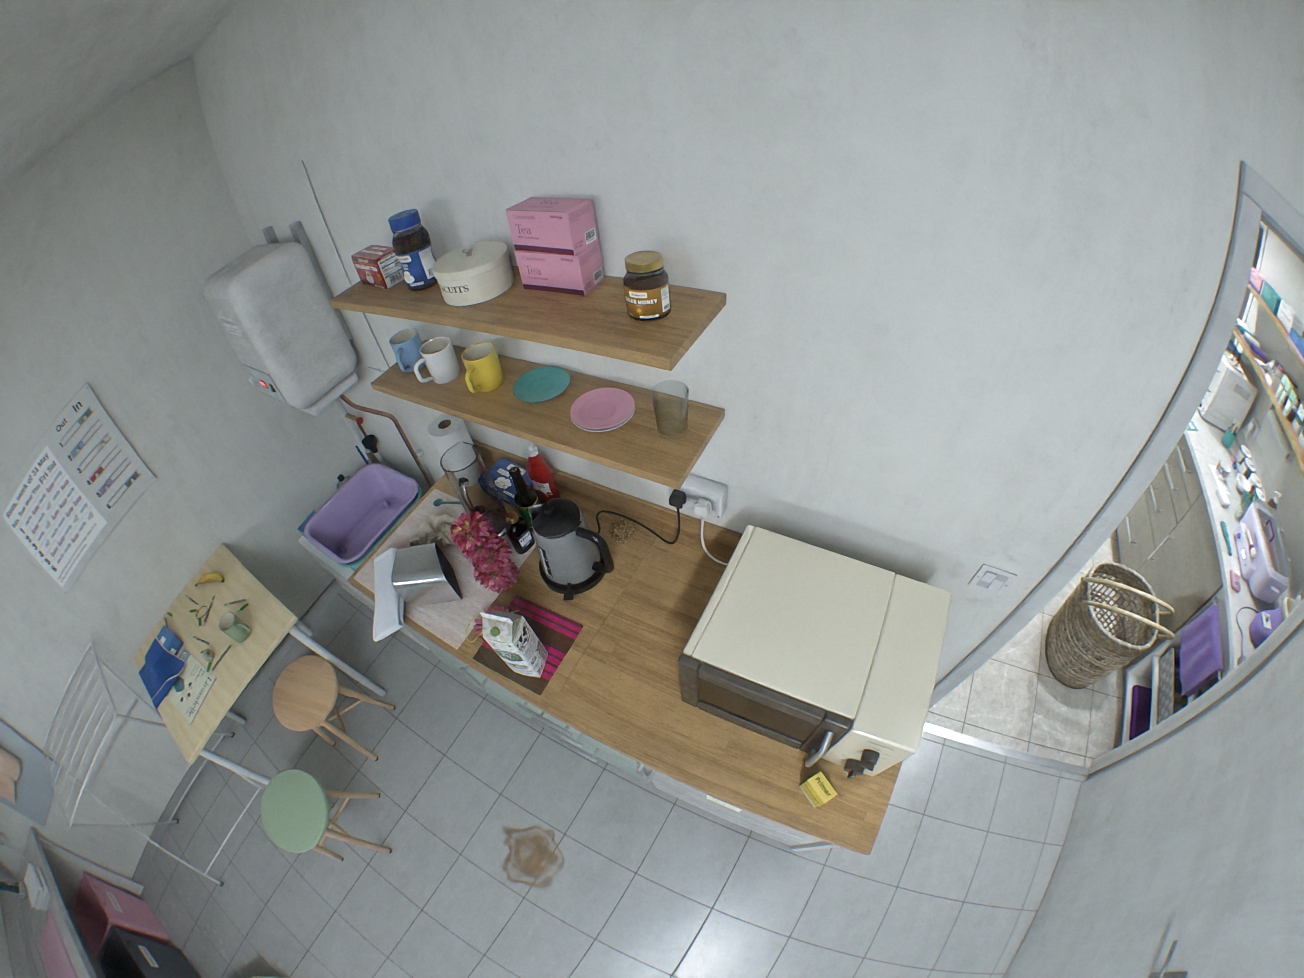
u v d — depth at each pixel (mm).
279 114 916
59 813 661
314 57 741
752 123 583
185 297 1300
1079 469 670
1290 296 667
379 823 1589
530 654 1041
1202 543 1192
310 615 2245
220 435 1613
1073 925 742
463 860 1501
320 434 2072
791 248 698
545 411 1048
